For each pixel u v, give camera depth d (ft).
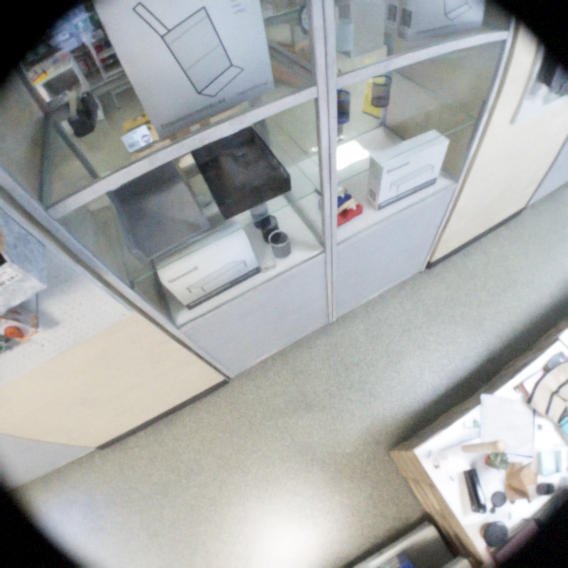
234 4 1.731
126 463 5.537
